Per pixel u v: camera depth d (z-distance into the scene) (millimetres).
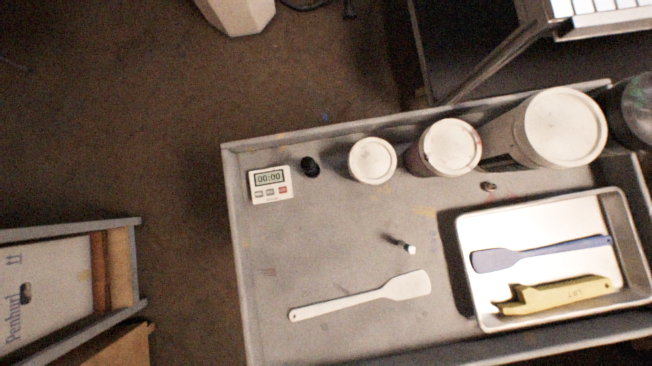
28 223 1159
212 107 1232
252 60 1264
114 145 1207
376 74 1255
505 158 308
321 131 355
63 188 1180
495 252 368
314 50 1271
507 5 1045
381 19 1294
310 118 1225
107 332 1010
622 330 326
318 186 389
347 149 396
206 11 1153
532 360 1085
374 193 387
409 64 1262
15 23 1290
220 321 1105
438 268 373
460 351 339
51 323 832
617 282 369
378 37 1281
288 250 376
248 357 316
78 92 1242
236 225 339
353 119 1225
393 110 1231
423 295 368
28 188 1180
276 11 1300
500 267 367
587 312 339
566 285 353
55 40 1278
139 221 1137
